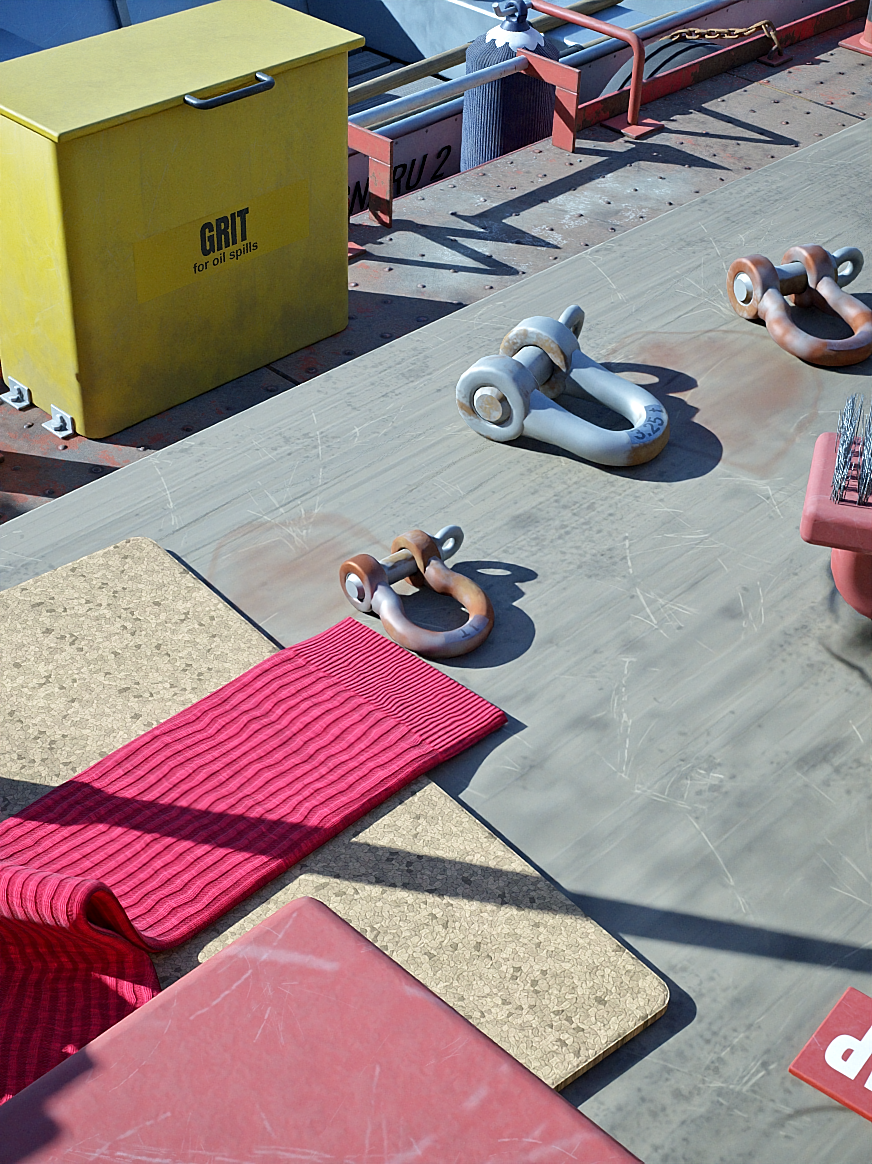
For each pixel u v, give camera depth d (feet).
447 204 9.760
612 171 10.194
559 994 1.705
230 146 7.416
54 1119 0.960
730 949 1.778
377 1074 0.991
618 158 10.350
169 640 2.131
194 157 7.295
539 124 11.002
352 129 9.341
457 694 2.064
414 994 1.038
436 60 13.820
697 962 1.763
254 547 2.319
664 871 1.863
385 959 1.061
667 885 1.847
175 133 7.159
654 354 2.775
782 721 2.066
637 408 2.549
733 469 2.509
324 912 1.090
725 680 2.125
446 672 2.121
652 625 2.208
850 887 1.853
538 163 10.259
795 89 11.344
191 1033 1.010
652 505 2.428
